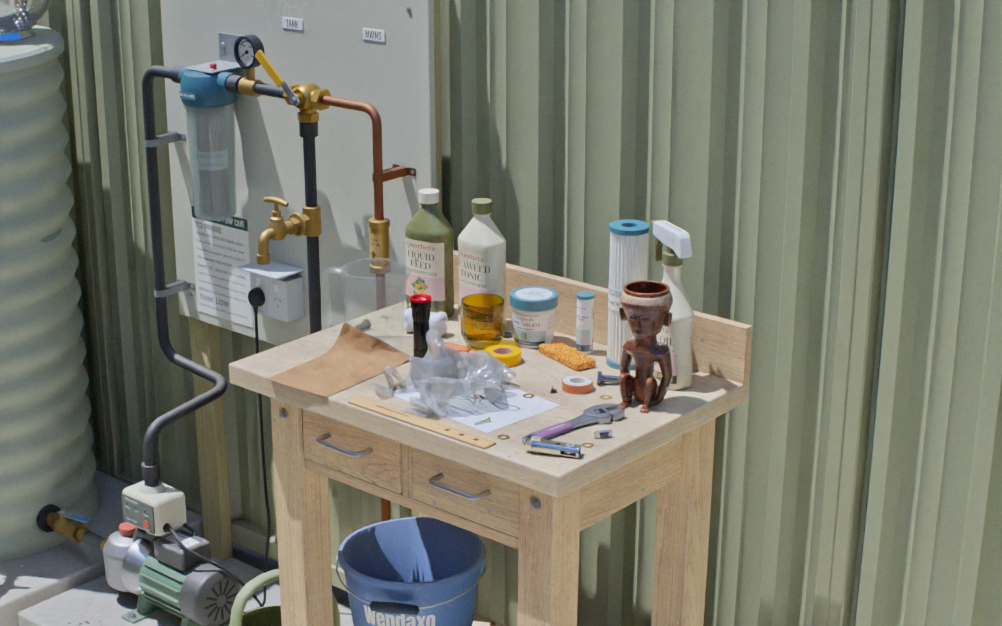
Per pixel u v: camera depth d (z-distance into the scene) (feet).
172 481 14.556
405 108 11.203
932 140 8.986
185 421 14.323
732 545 10.717
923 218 9.151
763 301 10.044
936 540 9.652
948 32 8.734
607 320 10.258
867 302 9.420
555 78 10.642
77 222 14.611
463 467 9.349
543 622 9.220
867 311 9.436
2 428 13.227
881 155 9.113
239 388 13.709
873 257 9.320
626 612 11.510
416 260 10.742
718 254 10.162
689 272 10.360
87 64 13.758
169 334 14.023
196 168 12.850
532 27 10.548
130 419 14.768
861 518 9.982
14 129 12.567
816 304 9.794
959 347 9.220
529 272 10.584
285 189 12.231
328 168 11.866
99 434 15.273
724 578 10.837
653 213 10.417
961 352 9.222
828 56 9.278
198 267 13.157
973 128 8.788
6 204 12.704
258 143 12.291
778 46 9.478
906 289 9.283
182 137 12.841
